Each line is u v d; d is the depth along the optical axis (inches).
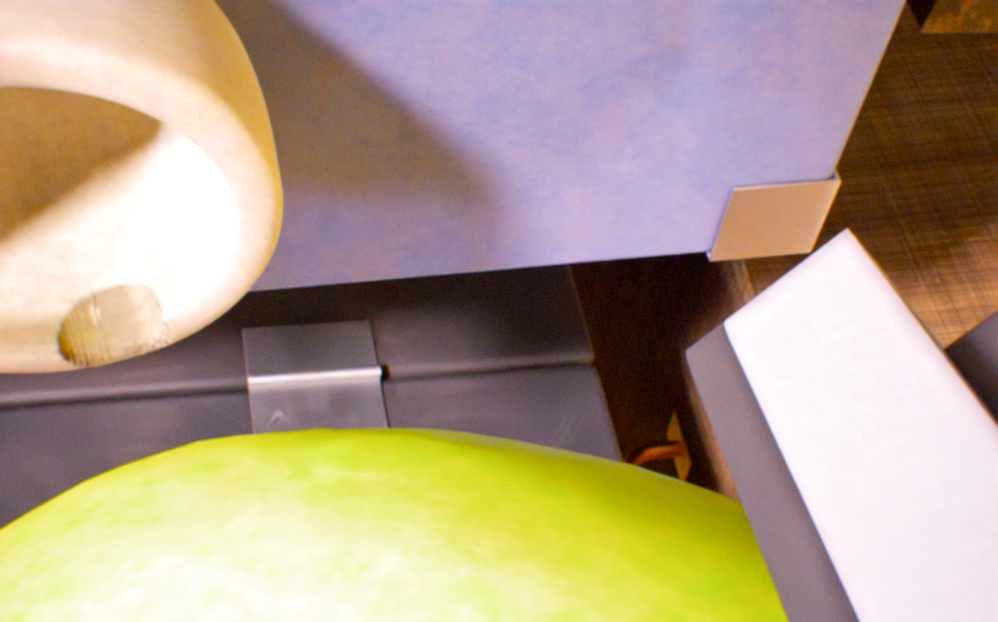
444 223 20.17
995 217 35.88
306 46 17.08
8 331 16.04
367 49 17.30
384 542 2.15
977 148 37.25
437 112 18.38
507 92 18.34
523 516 2.26
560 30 17.65
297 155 18.52
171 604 2.09
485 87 18.19
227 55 14.29
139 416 29.75
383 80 17.76
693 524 2.42
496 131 18.88
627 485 2.53
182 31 13.75
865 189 36.09
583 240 21.09
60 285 16.53
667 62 18.46
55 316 16.30
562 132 19.13
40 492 28.39
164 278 16.26
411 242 20.37
